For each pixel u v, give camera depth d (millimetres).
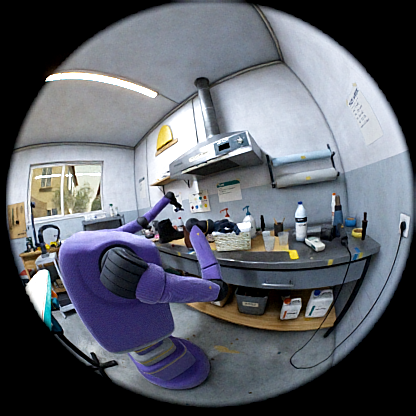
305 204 847
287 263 437
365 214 255
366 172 279
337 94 238
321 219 763
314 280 380
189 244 814
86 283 143
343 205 624
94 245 201
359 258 211
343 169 587
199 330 748
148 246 327
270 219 1038
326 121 592
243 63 777
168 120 1713
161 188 1894
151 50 417
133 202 2446
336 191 661
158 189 1947
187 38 368
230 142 765
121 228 614
